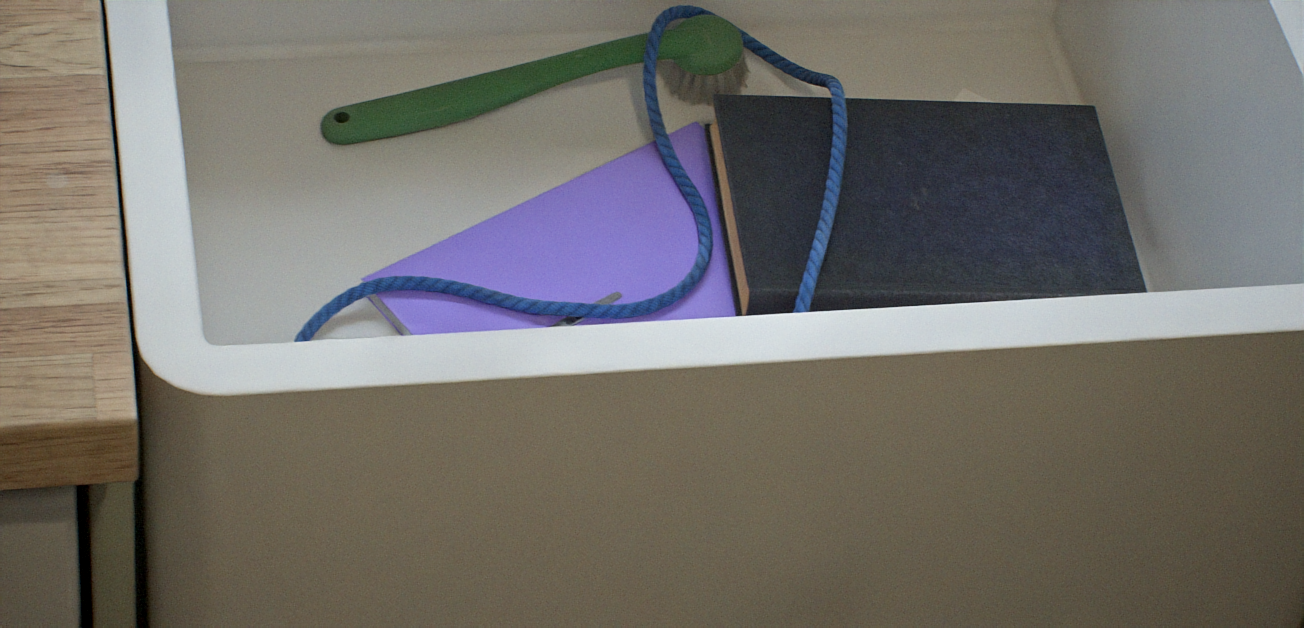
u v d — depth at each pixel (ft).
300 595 4.809
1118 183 5.986
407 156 5.880
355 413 4.523
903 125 5.858
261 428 4.512
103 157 4.685
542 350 4.564
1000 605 5.143
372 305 5.620
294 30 6.004
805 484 4.822
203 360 4.484
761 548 4.921
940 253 5.673
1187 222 5.657
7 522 4.581
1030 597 5.141
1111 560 5.105
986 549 5.024
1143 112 5.843
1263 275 5.336
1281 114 5.233
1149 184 5.830
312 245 5.703
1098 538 5.054
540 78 5.921
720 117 5.789
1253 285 5.379
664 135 5.886
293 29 6.002
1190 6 5.598
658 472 4.739
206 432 4.504
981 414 4.771
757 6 6.165
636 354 4.578
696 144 5.936
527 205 5.782
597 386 4.571
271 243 5.695
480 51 6.091
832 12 6.211
